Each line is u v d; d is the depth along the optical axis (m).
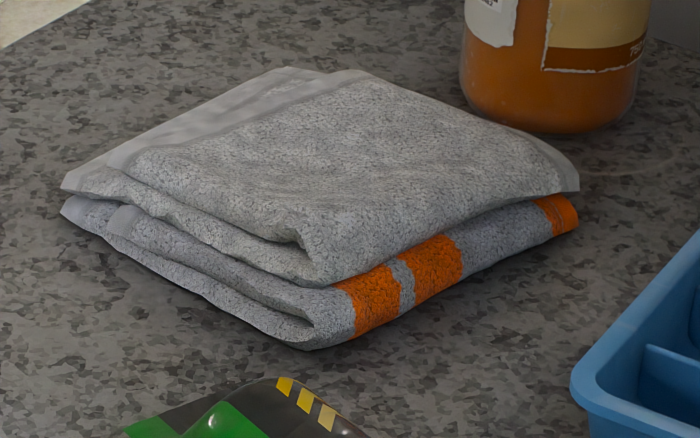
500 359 0.739
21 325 0.744
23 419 0.701
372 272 0.741
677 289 0.721
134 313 0.753
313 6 0.952
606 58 0.839
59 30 0.924
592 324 0.758
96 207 0.793
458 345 0.744
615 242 0.802
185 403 0.712
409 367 0.733
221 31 0.929
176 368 0.727
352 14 0.947
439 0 0.961
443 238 0.764
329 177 0.772
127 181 0.778
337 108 0.814
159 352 0.734
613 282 0.780
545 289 0.775
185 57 0.908
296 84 0.841
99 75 0.893
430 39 0.930
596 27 0.829
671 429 0.654
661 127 0.875
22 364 0.726
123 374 0.723
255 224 0.739
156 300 0.760
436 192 0.755
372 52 0.918
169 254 0.763
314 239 0.720
